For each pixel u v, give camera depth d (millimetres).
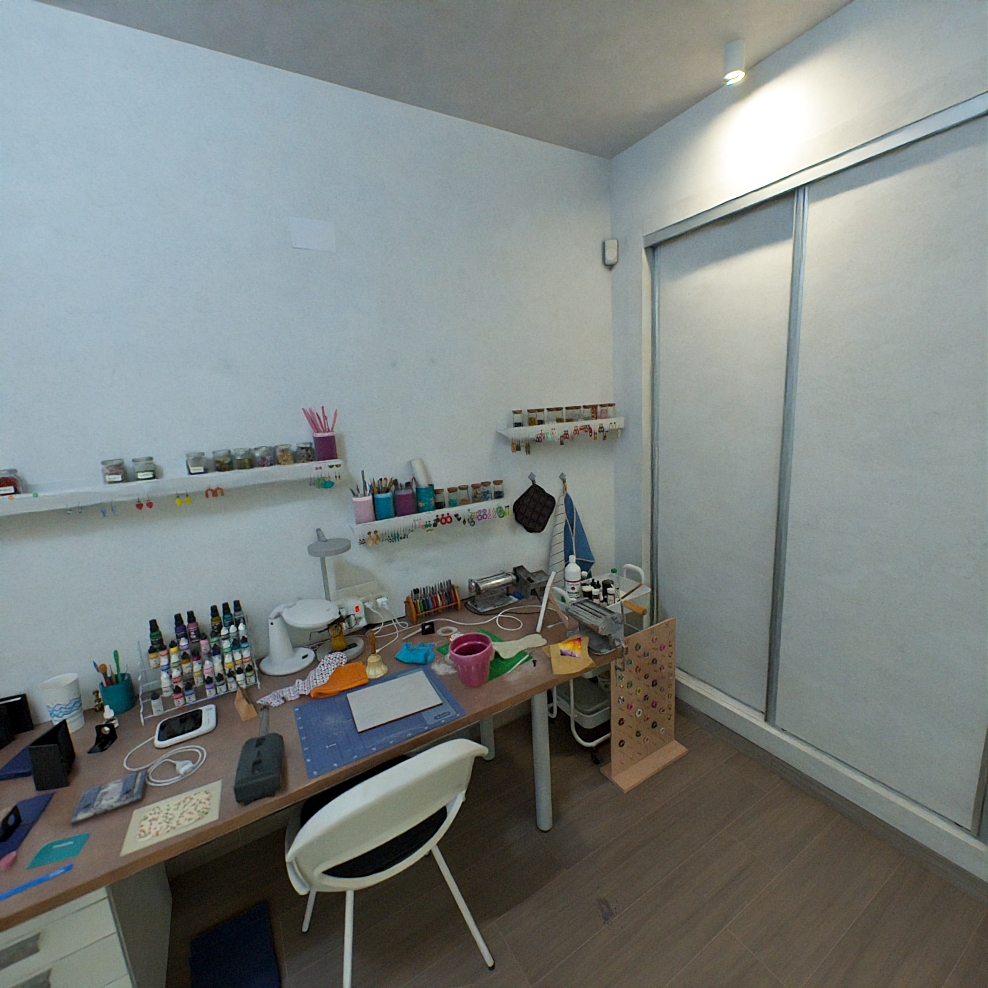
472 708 1392
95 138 1342
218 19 1339
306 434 1740
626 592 2360
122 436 1465
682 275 2103
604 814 1856
